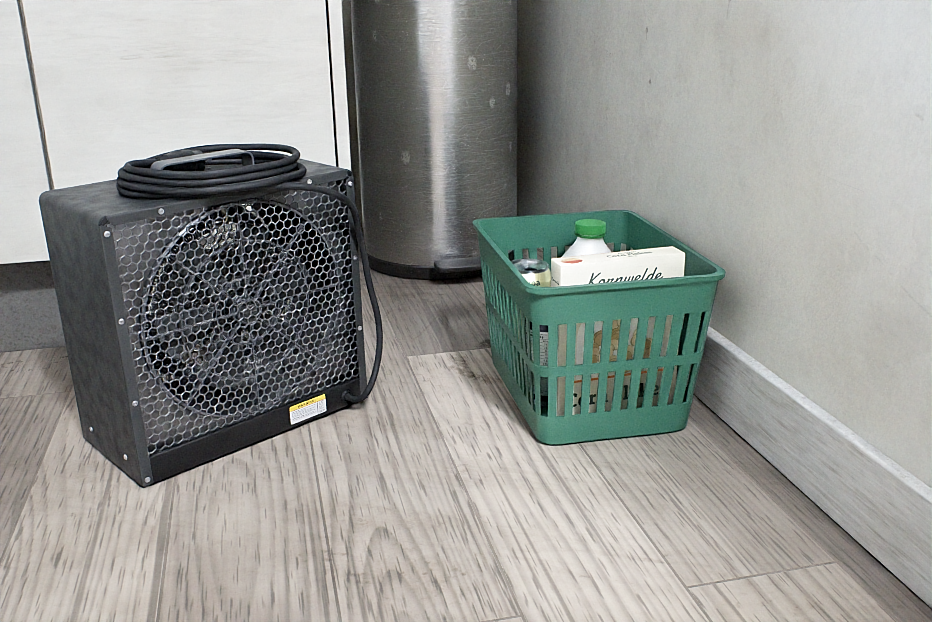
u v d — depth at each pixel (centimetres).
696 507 92.0
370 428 109.2
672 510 91.6
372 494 95.2
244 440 104.1
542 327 109.4
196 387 99.3
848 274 85.7
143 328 92.8
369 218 165.7
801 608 77.2
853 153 83.3
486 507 92.6
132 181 92.5
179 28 118.3
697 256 105.4
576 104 152.6
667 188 121.8
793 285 94.8
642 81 126.3
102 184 100.1
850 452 85.5
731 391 106.8
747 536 87.1
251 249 102.3
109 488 97.1
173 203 91.3
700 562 83.4
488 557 84.6
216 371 103.2
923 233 75.5
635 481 96.9
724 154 106.2
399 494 95.1
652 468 99.4
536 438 106.2
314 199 104.1
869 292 83.0
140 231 90.6
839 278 87.1
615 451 103.1
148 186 91.7
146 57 118.5
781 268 96.7
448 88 151.1
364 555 85.2
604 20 137.4
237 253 100.8
